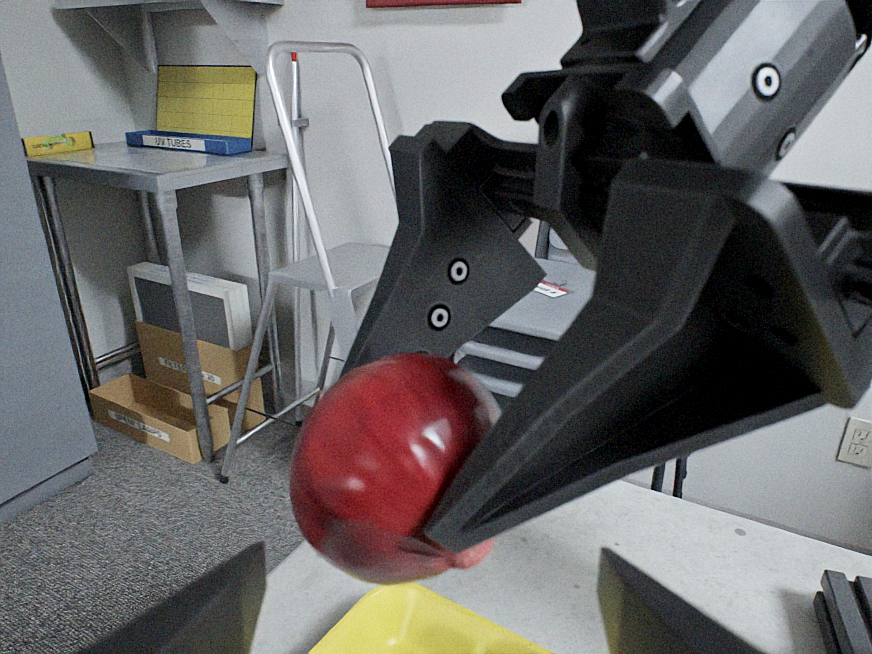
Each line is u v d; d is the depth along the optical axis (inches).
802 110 5.58
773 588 21.27
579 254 6.31
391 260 7.16
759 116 5.30
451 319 7.37
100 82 81.56
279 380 83.70
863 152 47.43
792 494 59.51
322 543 5.24
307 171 74.71
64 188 80.30
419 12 60.96
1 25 69.97
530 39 56.72
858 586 19.42
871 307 4.17
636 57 5.22
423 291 7.08
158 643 3.21
